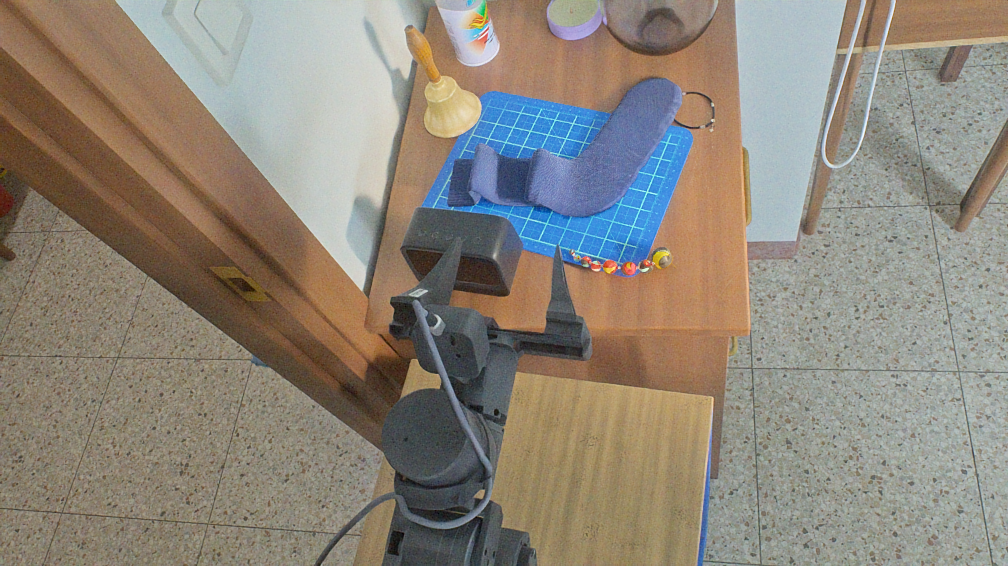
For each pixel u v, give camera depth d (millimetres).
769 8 1118
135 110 548
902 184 1757
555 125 997
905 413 1521
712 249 868
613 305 862
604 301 866
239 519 1718
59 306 2132
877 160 1800
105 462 1863
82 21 501
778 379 1607
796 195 1524
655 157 940
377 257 996
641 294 861
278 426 1808
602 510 787
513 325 877
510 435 847
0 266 2256
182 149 598
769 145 1395
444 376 477
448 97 992
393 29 1057
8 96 496
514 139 1001
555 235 918
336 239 883
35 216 2324
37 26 470
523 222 937
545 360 983
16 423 1975
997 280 1606
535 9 1112
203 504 1754
